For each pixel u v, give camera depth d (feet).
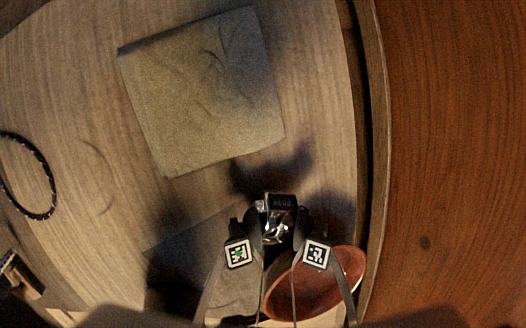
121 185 0.578
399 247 0.803
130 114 0.537
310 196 0.760
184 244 0.683
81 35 0.429
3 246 0.452
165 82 0.522
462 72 0.383
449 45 0.391
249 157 0.661
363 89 1.008
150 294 0.621
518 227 0.245
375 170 0.877
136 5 0.455
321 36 0.616
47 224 0.523
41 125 0.452
